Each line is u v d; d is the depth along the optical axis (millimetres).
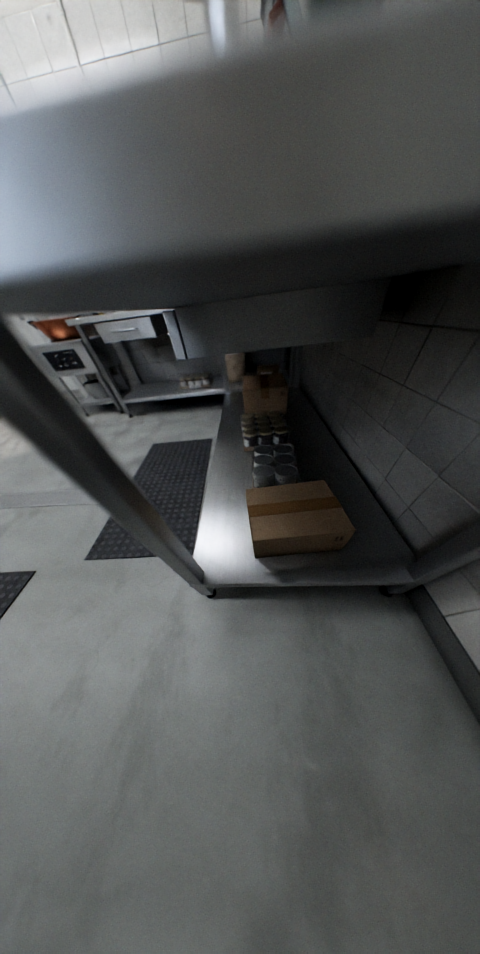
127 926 341
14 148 64
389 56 54
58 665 617
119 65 56
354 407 910
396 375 638
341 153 64
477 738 444
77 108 60
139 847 391
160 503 1098
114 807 427
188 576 515
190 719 508
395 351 634
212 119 61
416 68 55
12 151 65
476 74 55
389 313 648
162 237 78
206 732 490
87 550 923
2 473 1528
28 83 1150
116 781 450
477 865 349
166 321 587
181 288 171
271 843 381
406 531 644
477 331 408
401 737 455
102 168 67
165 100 59
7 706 560
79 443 201
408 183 68
